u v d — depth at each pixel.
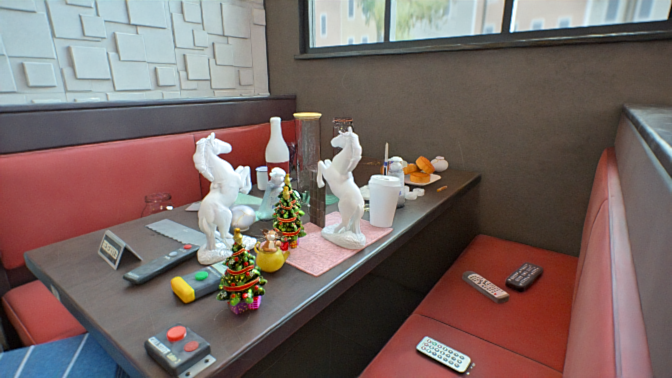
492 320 1.025
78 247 0.870
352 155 0.815
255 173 1.940
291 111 2.137
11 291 1.182
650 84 1.183
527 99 1.411
